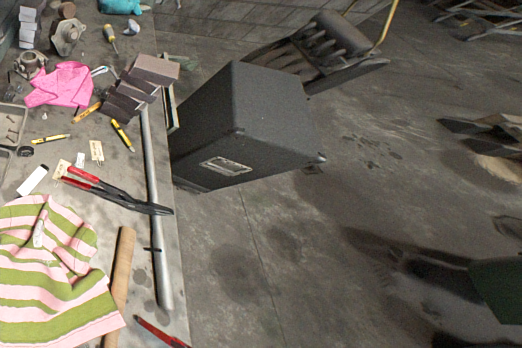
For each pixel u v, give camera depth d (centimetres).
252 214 124.8
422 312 97.8
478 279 84.9
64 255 35.1
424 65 200.3
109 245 39.1
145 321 30.5
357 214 123.5
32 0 66.3
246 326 96.4
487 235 115.7
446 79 188.4
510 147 136.2
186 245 116.1
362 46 101.6
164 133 53.7
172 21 234.4
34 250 33.7
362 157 145.1
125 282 33.9
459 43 219.5
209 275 107.9
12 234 37.4
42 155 50.7
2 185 46.4
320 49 114.3
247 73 101.9
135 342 31.4
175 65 41.7
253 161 89.2
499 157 142.8
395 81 188.4
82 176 38.8
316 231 118.7
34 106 60.2
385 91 181.4
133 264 37.2
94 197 44.4
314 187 133.5
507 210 123.0
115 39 79.6
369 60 105.1
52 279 32.6
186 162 110.5
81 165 48.6
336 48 114.6
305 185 134.4
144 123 53.4
